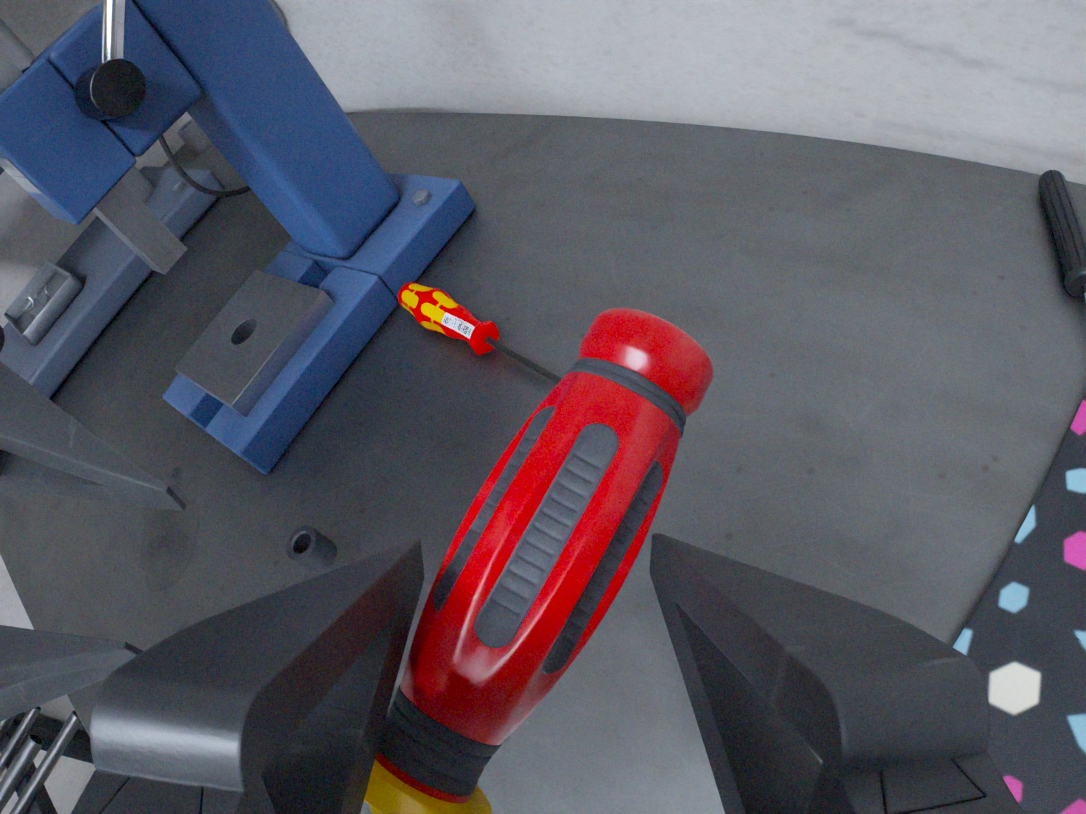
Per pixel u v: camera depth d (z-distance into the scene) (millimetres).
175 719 65
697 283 435
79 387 701
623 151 543
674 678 309
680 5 451
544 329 464
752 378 382
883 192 419
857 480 327
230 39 400
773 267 419
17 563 571
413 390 479
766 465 350
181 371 524
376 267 521
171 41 372
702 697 112
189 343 643
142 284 775
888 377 349
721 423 374
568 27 526
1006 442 305
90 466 133
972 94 376
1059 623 248
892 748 66
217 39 393
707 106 521
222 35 394
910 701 67
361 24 657
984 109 379
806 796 94
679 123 538
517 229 536
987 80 361
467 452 430
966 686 68
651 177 511
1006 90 358
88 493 148
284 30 427
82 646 115
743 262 431
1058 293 333
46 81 320
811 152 464
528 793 303
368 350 523
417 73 684
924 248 384
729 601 99
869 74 412
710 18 447
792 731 104
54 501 598
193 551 478
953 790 62
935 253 379
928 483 311
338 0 639
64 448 132
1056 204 344
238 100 420
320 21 686
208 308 666
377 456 458
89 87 313
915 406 335
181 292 713
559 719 318
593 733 308
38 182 337
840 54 412
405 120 726
